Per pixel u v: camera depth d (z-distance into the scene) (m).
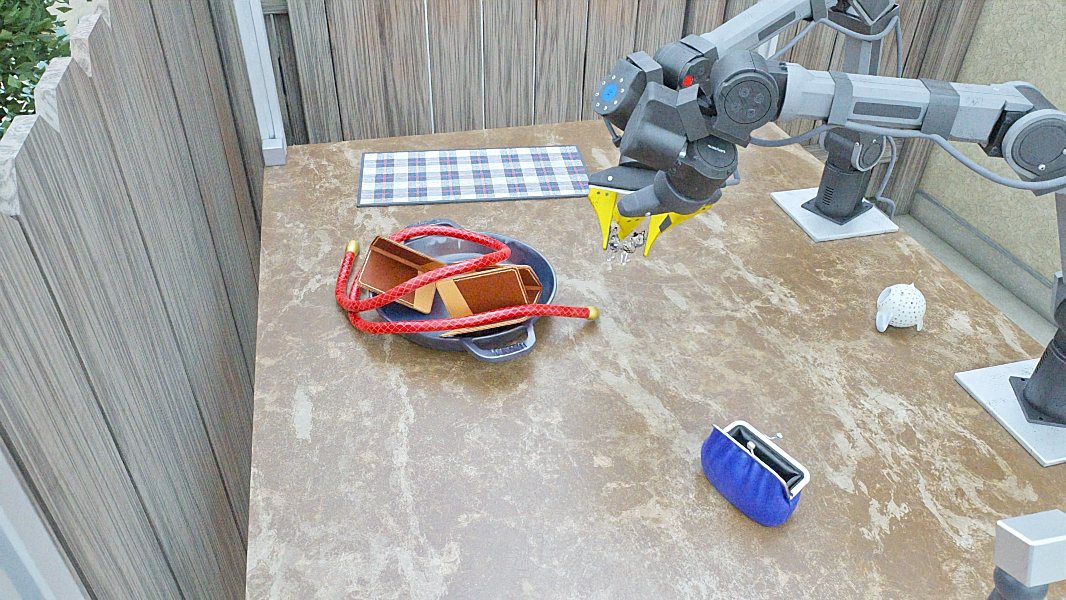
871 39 1.046
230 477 1.227
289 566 0.751
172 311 0.999
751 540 0.790
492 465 0.860
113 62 0.891
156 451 0.828
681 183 0.808
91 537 0.608
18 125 0.614
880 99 0.724
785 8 1.006
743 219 1.310
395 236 1.137
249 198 2.146
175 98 1.258
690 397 0.956
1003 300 2.521
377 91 2.125
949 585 0.754
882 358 1.027
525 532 0.790
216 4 1.870
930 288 1.161
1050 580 0.423
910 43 2.618
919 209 2.905
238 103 2.020
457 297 1.006
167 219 1.052
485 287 0.994
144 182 0.953
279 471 0.845
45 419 0.555
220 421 1.214
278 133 1.426
